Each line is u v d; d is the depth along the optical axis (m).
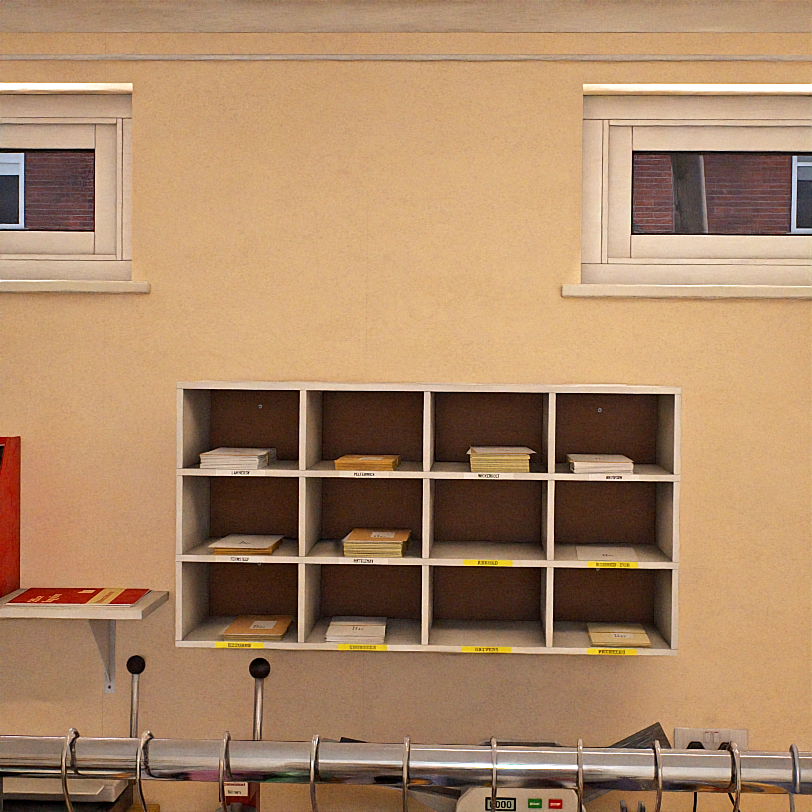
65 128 3.414
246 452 3.039
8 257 3.414
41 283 3.249
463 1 3.189
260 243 3.256
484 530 3.248
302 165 3.248
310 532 3.055
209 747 1.243
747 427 3.221
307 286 3.254
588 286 3.199
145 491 3.281
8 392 3.288
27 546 3.296
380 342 3.250
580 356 3.233
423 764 1.231
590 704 3.252
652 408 3.225
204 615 3.223
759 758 1.224
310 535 3.055
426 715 3.268
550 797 2.851
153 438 3.277
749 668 3.235
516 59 3.207
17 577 3.275
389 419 3.250
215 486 3.270
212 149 3.255
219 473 2.966
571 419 3.233
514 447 3.136
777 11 3.178
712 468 3.227
